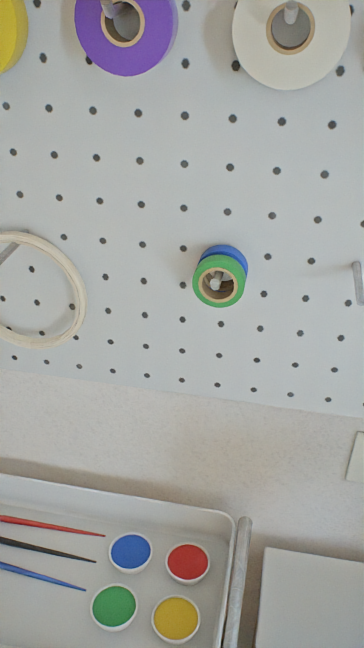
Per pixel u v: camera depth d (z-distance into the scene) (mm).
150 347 624
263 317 574
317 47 391
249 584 879
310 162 478
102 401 716
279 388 621
